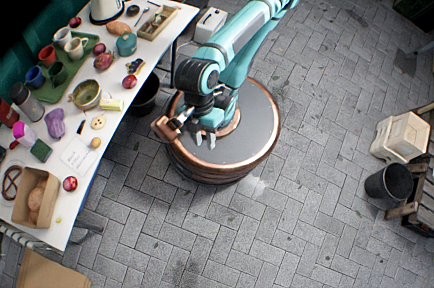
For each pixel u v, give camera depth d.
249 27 0.635
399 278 2.355
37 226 0.800
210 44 0.583
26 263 1.450
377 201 2.274
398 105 2.354
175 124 0.632
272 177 2.006
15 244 1.438
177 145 1.389
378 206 2.277
